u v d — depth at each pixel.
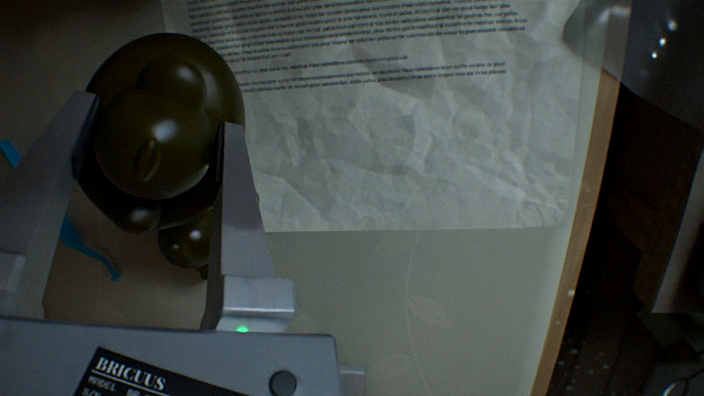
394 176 0.303
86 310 0.413
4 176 0.363
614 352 1.249
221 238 0.117
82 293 0.404
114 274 0.376
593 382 1.307
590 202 0.288
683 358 1.220
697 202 0.274
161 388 0.079
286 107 0.296
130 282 0.386
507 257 0.315
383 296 0.346
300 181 0.317
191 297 0.380
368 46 0.271
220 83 0.175
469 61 0.265
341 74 0.281
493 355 0.353
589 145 0.273
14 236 0.090
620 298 1.172
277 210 0.330
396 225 0.319
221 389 0.084
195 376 0.084
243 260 0.115
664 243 0.301
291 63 0.283
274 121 0.301
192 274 0.369
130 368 0.079
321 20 0.269
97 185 0.166
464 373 0.366
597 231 1.105
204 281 0.370
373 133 0.293
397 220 0.317
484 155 0.287
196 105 0.140
